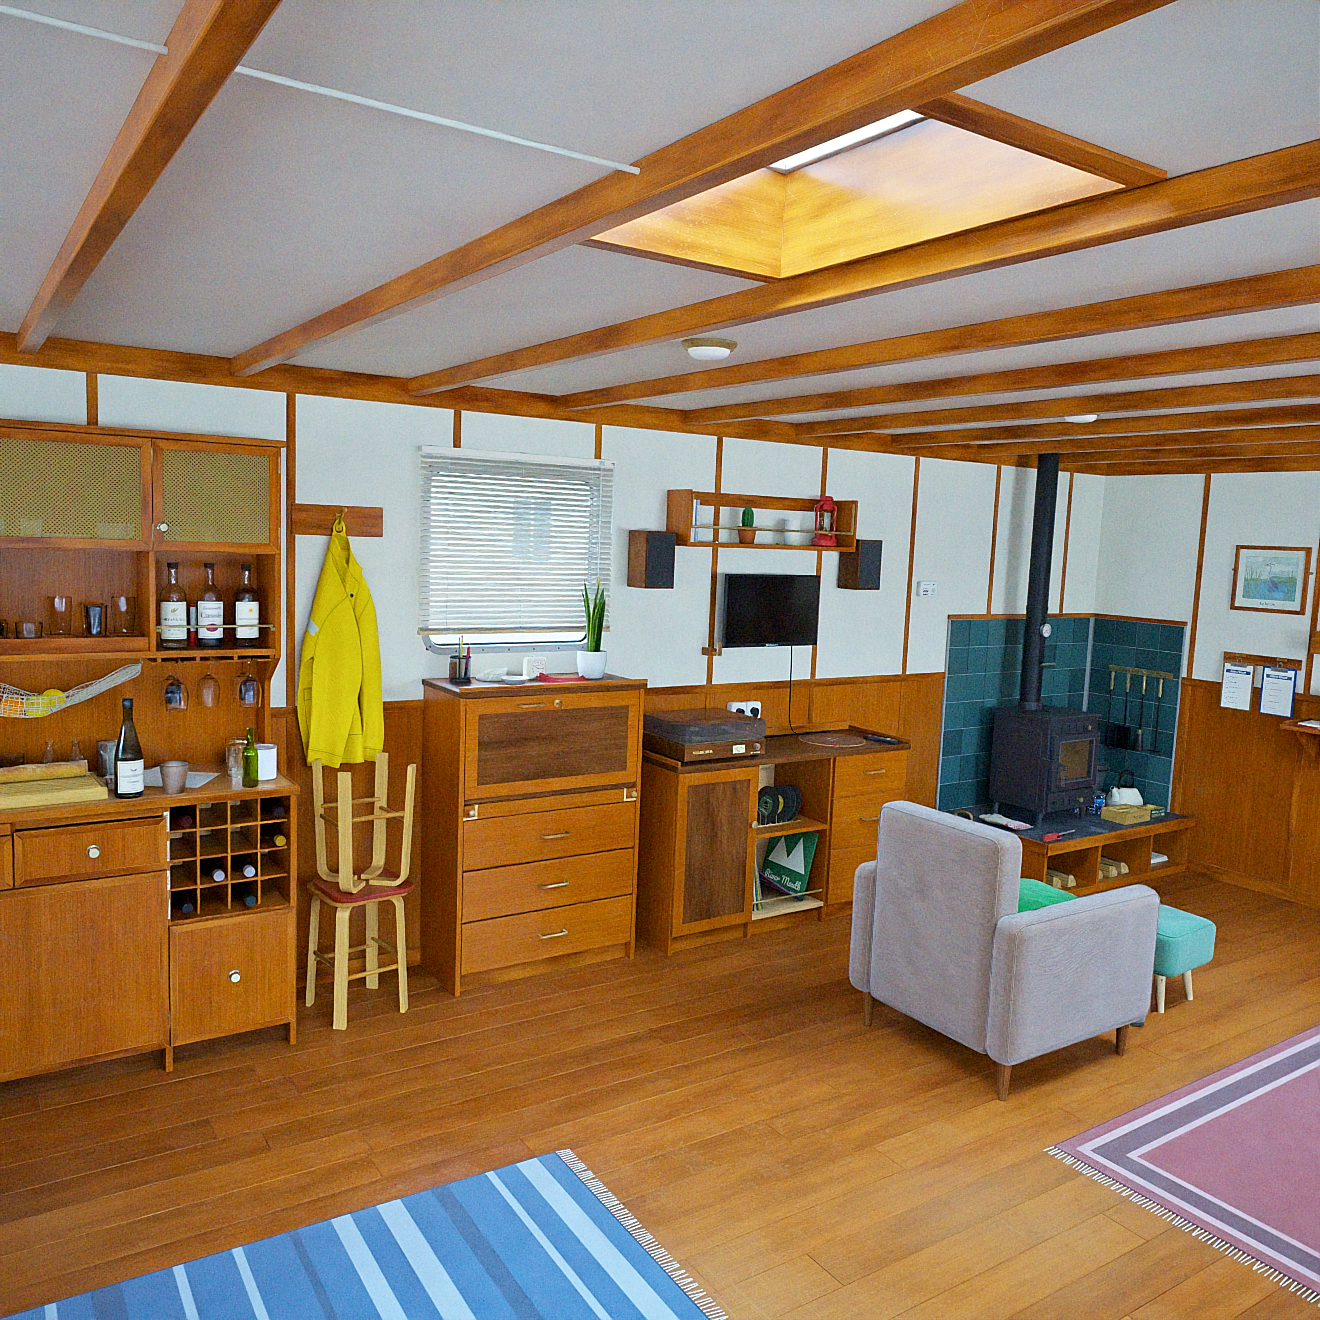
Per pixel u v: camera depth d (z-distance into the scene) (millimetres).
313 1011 3892
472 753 3980
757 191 2149
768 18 1128
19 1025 3169
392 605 4125
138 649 3435
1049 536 5777
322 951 4130
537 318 2789
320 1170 2943
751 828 4675
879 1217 2835
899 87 1147
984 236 1829
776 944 4710
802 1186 2957
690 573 4860
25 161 1690
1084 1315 2502
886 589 5536
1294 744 5557
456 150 1563
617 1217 2792
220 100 1410
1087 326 2375
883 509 5461
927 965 3626
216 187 1784
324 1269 2549
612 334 2826
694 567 4869
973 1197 2938
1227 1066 3742
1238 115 1328
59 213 1979
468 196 1779
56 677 3513
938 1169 3064
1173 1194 2981
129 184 1584
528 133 1484
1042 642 5844
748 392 4056
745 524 4872
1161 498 6117
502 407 4255
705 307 2487
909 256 1969
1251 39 1132
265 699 3786
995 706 6073
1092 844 5501
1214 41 1140
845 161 2042
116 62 1304
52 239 2171
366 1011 3909
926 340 2758
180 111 1289
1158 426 4238
